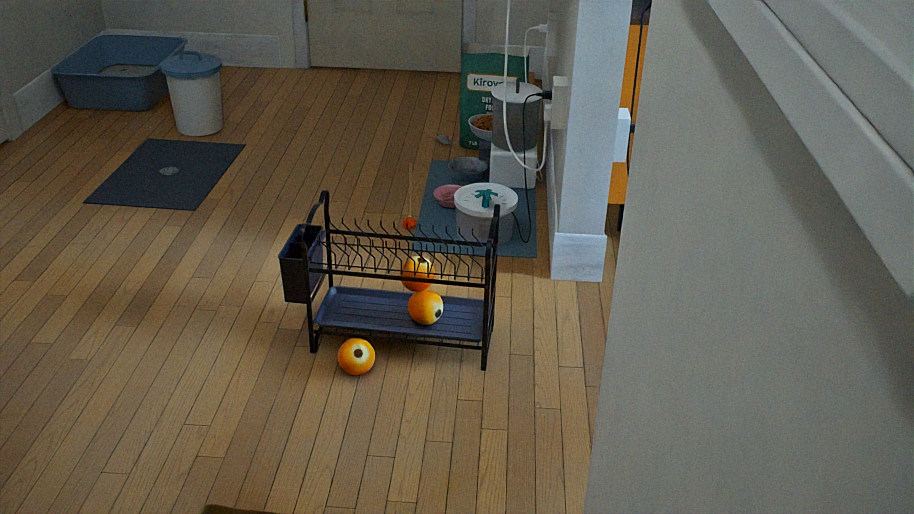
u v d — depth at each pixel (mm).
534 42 3685
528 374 2033
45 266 2389
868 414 357
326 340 2128
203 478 1731
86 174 2878
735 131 586
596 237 2316
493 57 2930
